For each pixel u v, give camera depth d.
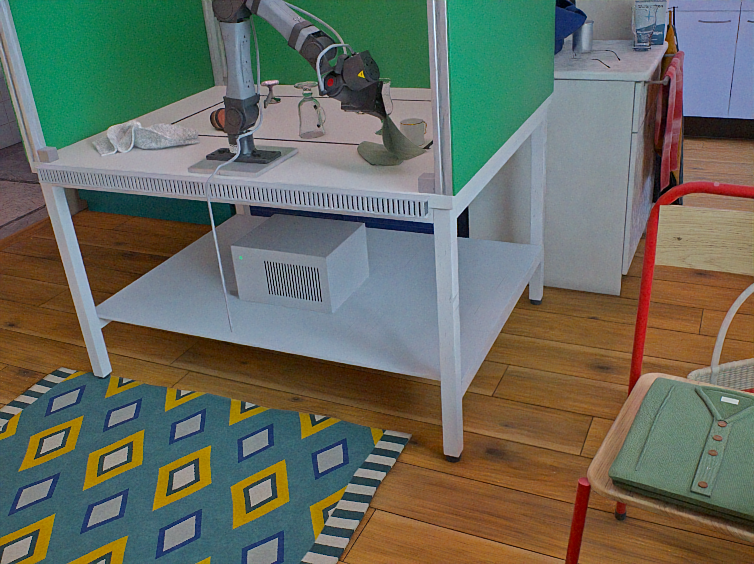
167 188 1.952
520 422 2.138
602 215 2.638
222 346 2.632
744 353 2.356
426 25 2.500
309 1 2.631
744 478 1.179
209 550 1.786
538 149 2.475
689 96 4.128
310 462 2.043
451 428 1.960
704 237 1.404
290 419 2.213
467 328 2.162
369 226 3.182
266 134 2.222
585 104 2.499
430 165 1.858
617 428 1.371
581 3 2.923
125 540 1.833
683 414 1.332
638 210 2.776
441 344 1.857
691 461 1.224
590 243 2.701
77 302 2.358
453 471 1.978
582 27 2.670
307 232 2.387
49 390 2.443
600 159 2.557
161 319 2.345
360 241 2.409
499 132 1.914
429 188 1.677
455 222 1.733
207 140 2.213
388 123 1.910
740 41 3.907
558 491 1.883
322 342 2.152
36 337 2.787
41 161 2.141
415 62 2.571
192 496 1.956
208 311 2.369
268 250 2.287
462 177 1.688
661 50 2.671
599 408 2.167
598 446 2.022
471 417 2.176
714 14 3.905
